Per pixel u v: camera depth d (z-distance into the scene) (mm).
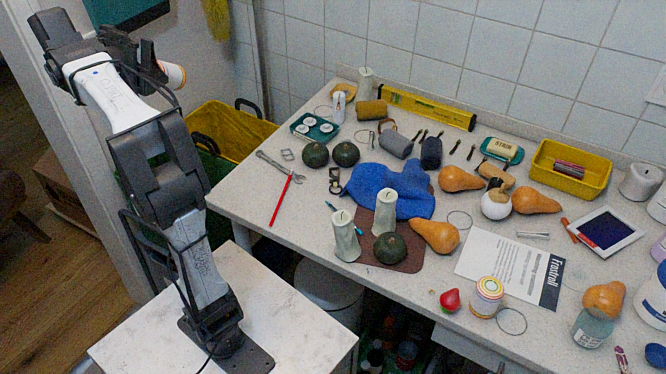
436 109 1394
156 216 618
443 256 1069
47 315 1950
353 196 1160
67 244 2202
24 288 2037
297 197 1189
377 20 1388
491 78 1317
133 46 824
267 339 897
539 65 1228
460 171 1173
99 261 2139
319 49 1562
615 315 930
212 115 1729
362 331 1920
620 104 1186
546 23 1158
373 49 1455
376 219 1082
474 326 950
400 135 1288
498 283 928
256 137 1693
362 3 1379
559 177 1192
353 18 1425
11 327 1911
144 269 1746
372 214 1148
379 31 1406
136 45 825
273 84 1774
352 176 1178
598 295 935
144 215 611
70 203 2030
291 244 1096
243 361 856
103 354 873
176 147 604
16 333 1894
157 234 1549
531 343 927
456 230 1047
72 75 655
